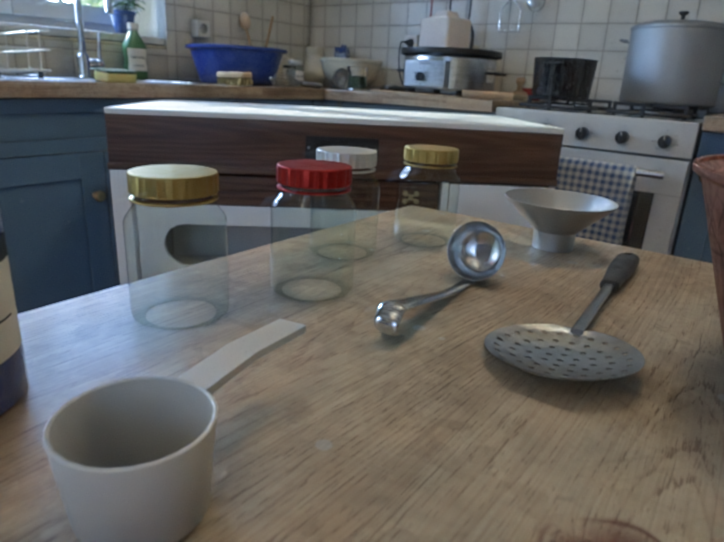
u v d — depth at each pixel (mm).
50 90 1345
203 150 1179
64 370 338
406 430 298
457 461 275
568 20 2144
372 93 2039
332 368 358
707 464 281
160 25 2232
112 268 1641
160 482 198
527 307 477
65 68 1935
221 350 276
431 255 610
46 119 1398
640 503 251
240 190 1213
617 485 263
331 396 326
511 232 728
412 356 380
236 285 492
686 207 1559
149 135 1160
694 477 270
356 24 2710
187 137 1168
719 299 368
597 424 311
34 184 1411
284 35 2748
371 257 591
